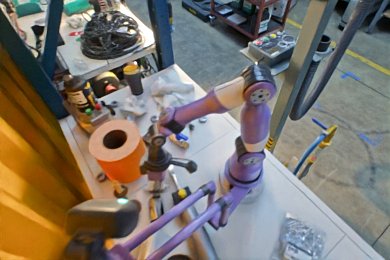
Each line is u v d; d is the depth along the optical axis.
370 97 2.335
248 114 0.499
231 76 2.567
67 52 1.160
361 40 2.945
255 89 0.425
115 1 1.294
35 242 0.524
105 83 1.615
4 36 0.703
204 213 0.451
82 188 1.350
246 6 2.980
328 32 3.070
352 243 0.681
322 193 1.739
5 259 0.429
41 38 1.186
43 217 0.582
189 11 3.460
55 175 0.884
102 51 1.114
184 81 1.128
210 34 3.091
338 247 0.676
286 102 1.269
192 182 0.807
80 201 1.032
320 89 1.628
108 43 1.088
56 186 0.860
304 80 1.275
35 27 1.228
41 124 1.244
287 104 1.274
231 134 0.929
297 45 1.043
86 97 0.810
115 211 0.291
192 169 0.593
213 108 0.469
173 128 0.515
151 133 0.525
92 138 0.741
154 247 0.611
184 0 3.487
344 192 1.741
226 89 0.454
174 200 0.709
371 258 0.658
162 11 0.985
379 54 2.762
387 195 1.721
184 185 0.801
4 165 0.627
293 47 1.161
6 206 0.454
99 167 0.849
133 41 1.182
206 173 0.827
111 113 0.874
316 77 2.532
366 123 2.135
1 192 0.462
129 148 0.715
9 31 0.703
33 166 0.745
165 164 0.572
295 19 3.288
